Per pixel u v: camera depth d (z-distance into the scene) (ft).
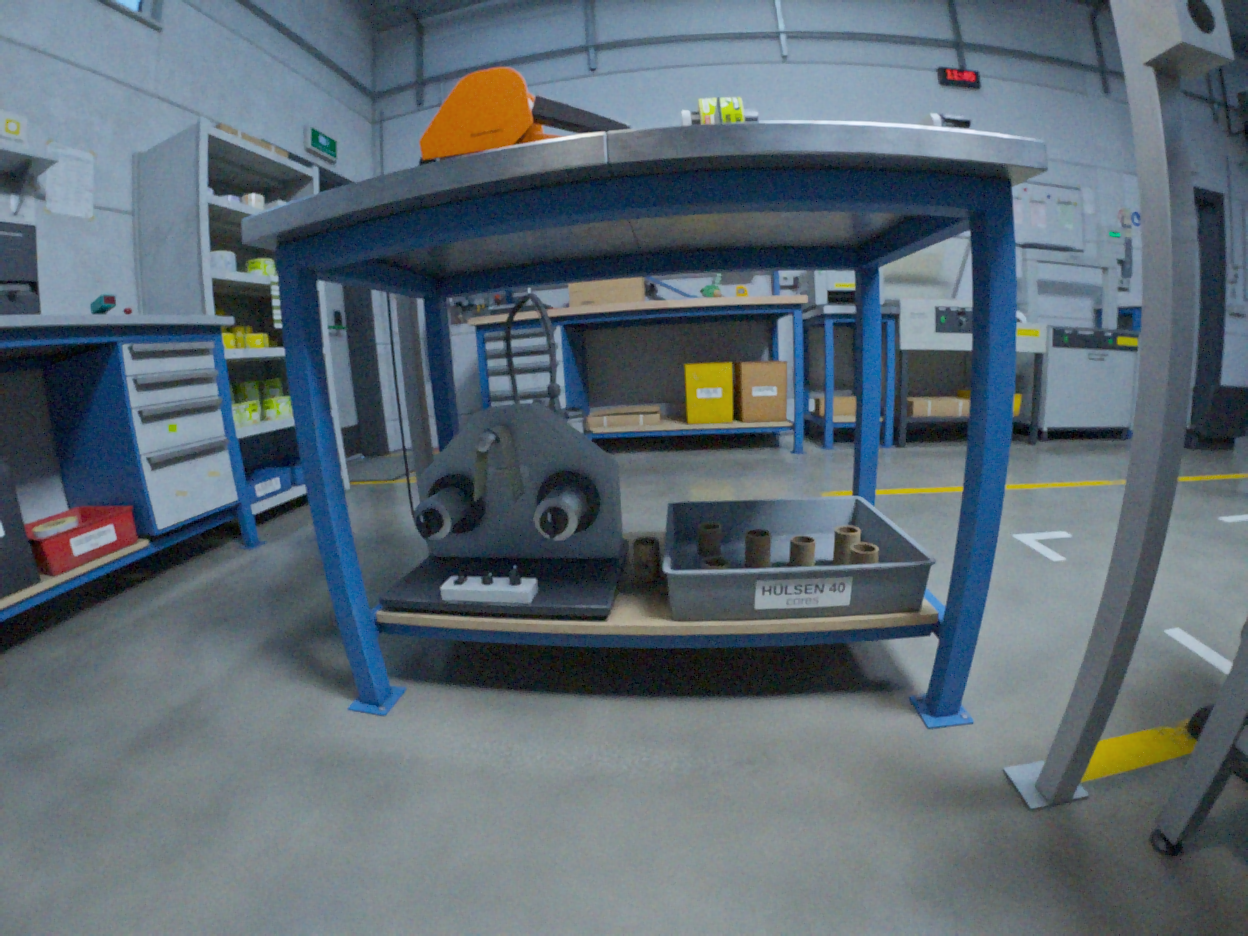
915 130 1.473
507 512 3.111
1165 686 1.923
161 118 5.144
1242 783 1.183
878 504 5.794
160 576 4.623
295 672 2.984
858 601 2.311
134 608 3.809
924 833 1.581
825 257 3.163
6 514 2.730
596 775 2.155
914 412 9.167
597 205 1.855
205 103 5.869
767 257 3.222
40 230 3.769
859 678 2.662
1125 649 1.310
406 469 3.701
